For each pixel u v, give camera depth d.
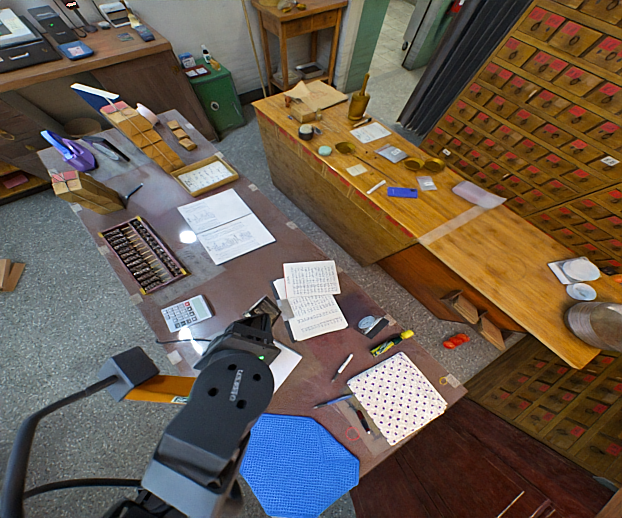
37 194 1.905
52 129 1.504
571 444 0.854
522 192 1.407
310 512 0.496
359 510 0.997
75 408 1.334
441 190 0.974
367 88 2.563
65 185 0.640
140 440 1.283
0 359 1.423
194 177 0.836
